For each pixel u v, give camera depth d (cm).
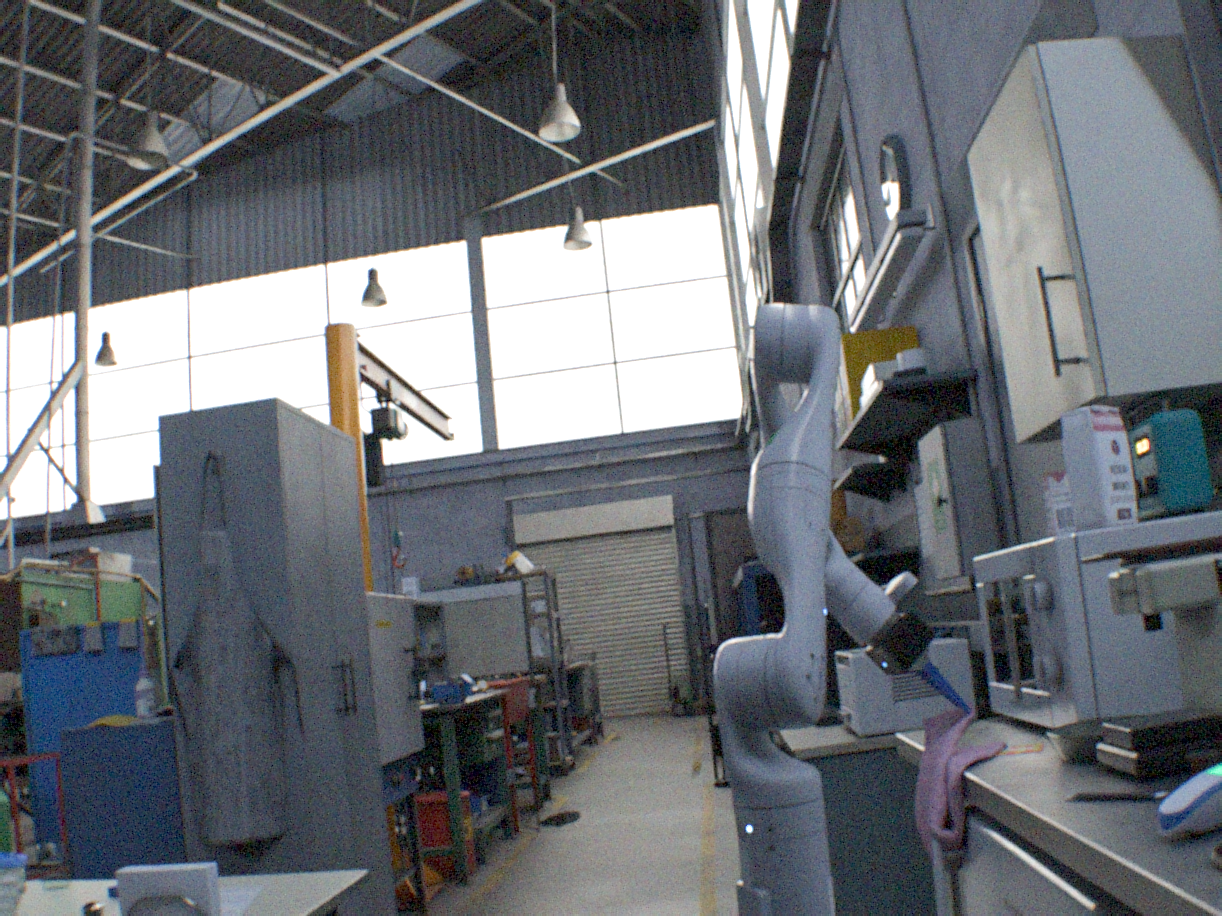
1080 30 204.2
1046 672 142.8
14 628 978.3
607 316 1703.2
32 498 1734.3
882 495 493.5
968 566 314.7
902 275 368.5
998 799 116.8
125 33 1391.0
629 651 1615.2
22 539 1177.4
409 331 1722.8
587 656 1618.4
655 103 1746.3
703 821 646.2
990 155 192.5
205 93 1589.9
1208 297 157.2
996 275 199.5
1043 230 170.1
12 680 929.4
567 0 1628.0
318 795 332.7
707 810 684.1
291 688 326.7
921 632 143.1
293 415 352.8
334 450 392.0
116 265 1780.2
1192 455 150.7
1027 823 105.6
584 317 1705.5
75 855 324.4
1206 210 159.0
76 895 190.1
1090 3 196.8
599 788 848.4
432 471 1667.6
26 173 1604.0
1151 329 157.2
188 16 1415.3
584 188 1733.3
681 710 1467.0
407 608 495.3
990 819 128.3
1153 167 160.4
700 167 1723.9
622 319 1700.9
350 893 190.0
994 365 303.1
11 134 1504.6
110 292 1771.1
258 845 321.0
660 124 1738.4
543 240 1727.0
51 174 1600.7
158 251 1776.0
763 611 679.1
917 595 453.6
